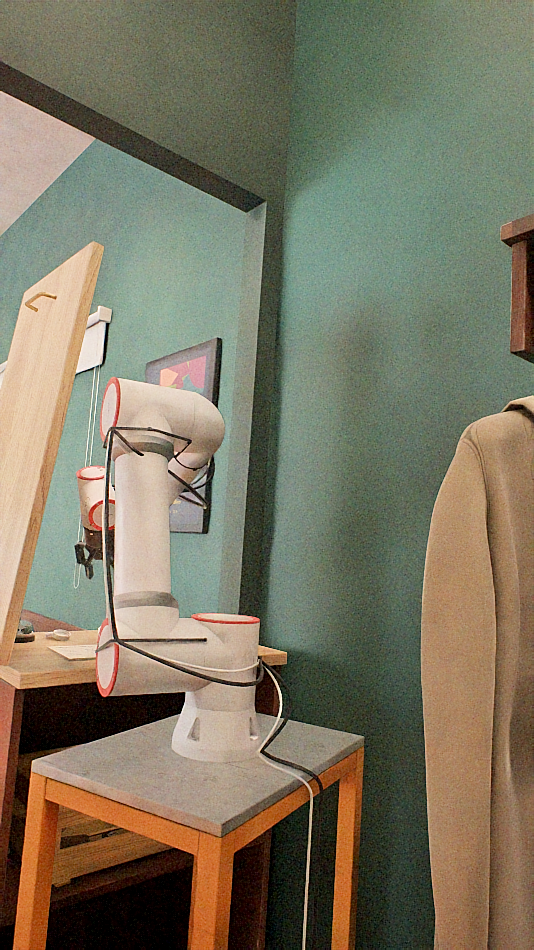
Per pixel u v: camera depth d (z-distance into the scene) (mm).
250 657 1030
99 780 872
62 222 3462
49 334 1423
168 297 2448
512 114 1374
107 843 1331
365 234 1672
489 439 743
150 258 2605
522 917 735
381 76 1698
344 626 1562
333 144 1814
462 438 752
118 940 1713
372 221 1658
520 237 933
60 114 1577
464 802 674
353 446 1612
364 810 1449
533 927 767
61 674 1217
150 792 842
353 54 1796
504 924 682
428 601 731
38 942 902
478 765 672
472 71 1470
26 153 3402
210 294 2219
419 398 1472
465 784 676
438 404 1429
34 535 1245
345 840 1124
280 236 1941
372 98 1714
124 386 1090
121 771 910
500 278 1347
